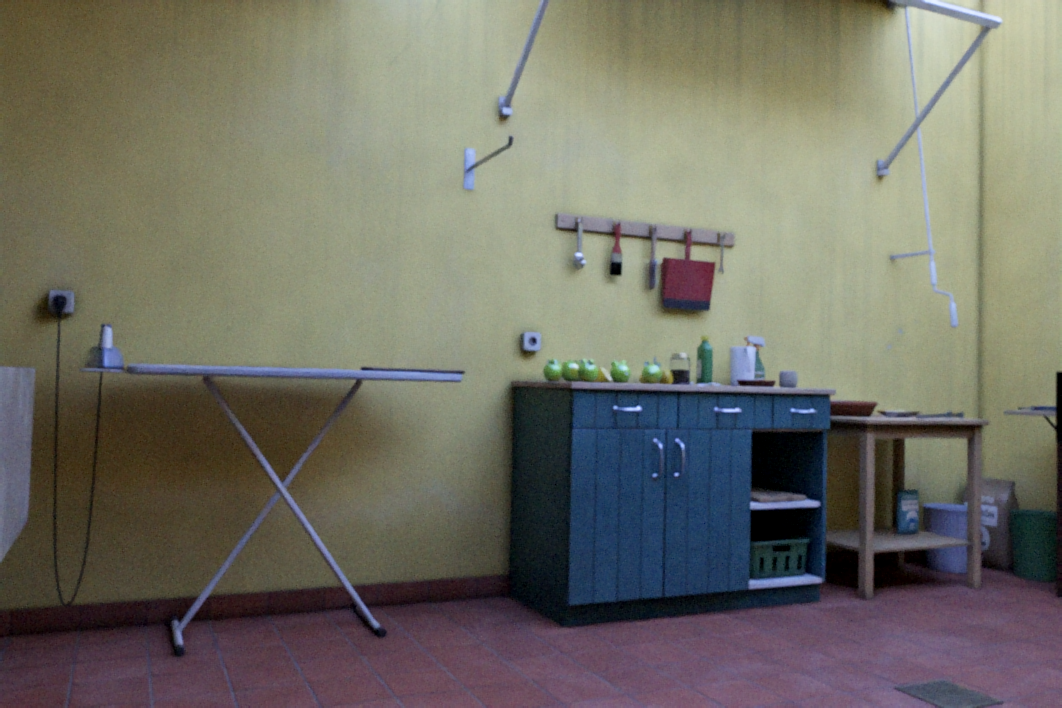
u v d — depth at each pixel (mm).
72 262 3003
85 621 2980
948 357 4670
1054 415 3897
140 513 3068
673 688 2553
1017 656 2953
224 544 3178
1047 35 4479
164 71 3137
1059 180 4390
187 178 3159
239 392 3212
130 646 2809
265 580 3232
